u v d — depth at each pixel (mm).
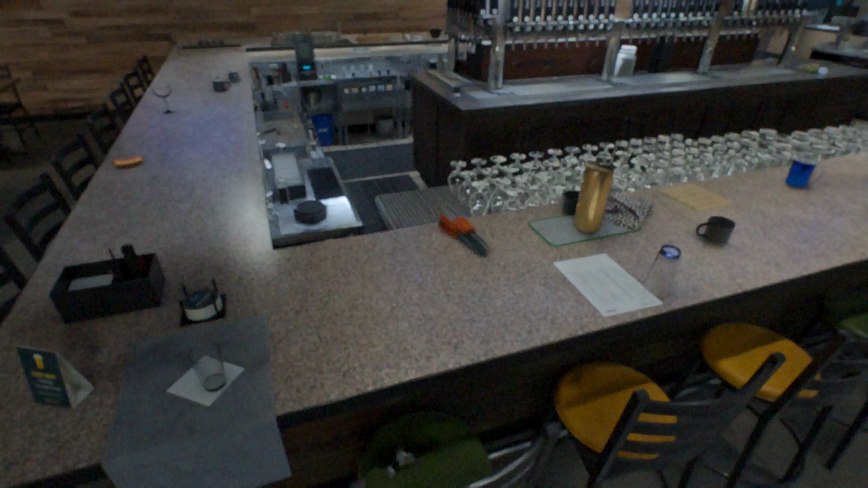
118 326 1287
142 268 1345
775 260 1623
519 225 1807
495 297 1422
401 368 1172
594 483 1409
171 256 1586
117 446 974
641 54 4463
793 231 1799
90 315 1301
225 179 2131
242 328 1286
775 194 2084
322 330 1286
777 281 1517
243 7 6312
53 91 6078
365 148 5530
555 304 1398
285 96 4571
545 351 1265
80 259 1562
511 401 1867
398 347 1234
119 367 1160
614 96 3700
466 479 1355
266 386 1115
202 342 1238
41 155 5211
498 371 1733
